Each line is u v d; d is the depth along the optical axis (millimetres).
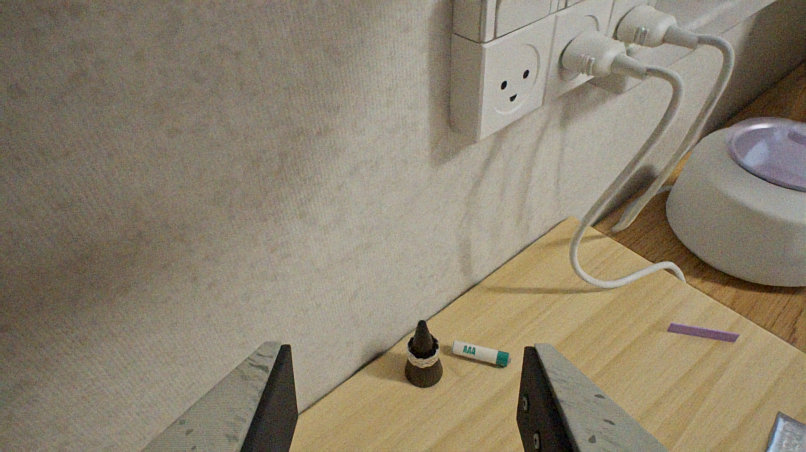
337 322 334
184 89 189
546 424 85
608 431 78
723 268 477
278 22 200
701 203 476
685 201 499
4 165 164
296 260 277
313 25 211
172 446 75
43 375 212
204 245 232
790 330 442
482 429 341
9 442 218
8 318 190
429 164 311
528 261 451
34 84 158
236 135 214
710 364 367
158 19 171
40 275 190
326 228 280
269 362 96
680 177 520
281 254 268
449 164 324
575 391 88
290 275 281
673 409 344
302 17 206
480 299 422
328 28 216
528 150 381
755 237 443
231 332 273
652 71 277
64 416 230
